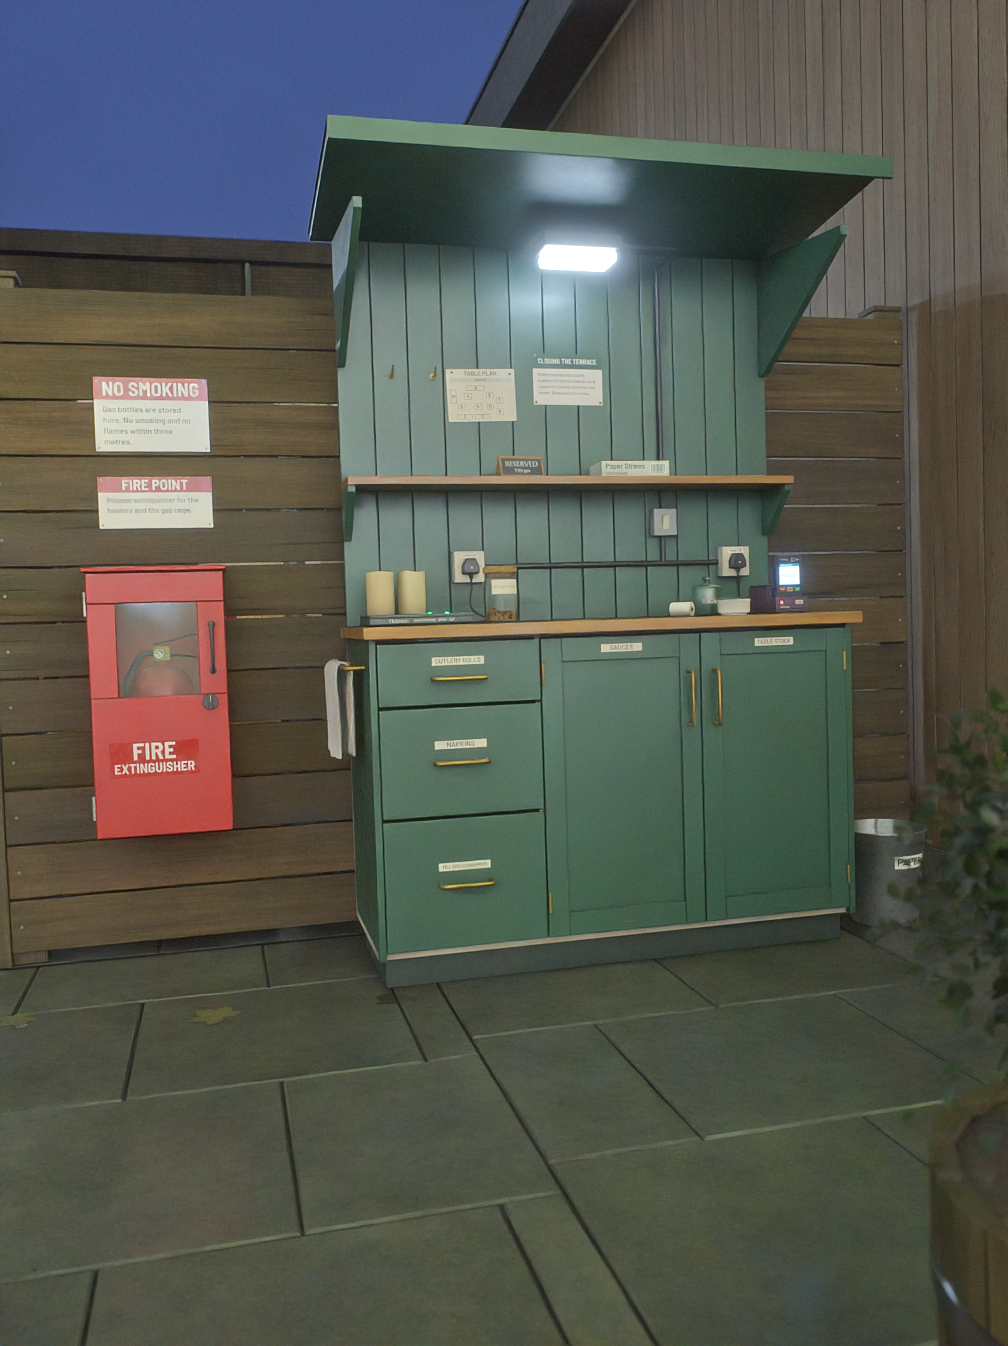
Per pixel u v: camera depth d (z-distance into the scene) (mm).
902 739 3756
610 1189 1821
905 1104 2095
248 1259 1654
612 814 2927
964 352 3447
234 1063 2392
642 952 3008
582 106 6758
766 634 3006
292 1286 1584
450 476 3084
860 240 3966
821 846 3077
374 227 3088
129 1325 1507
